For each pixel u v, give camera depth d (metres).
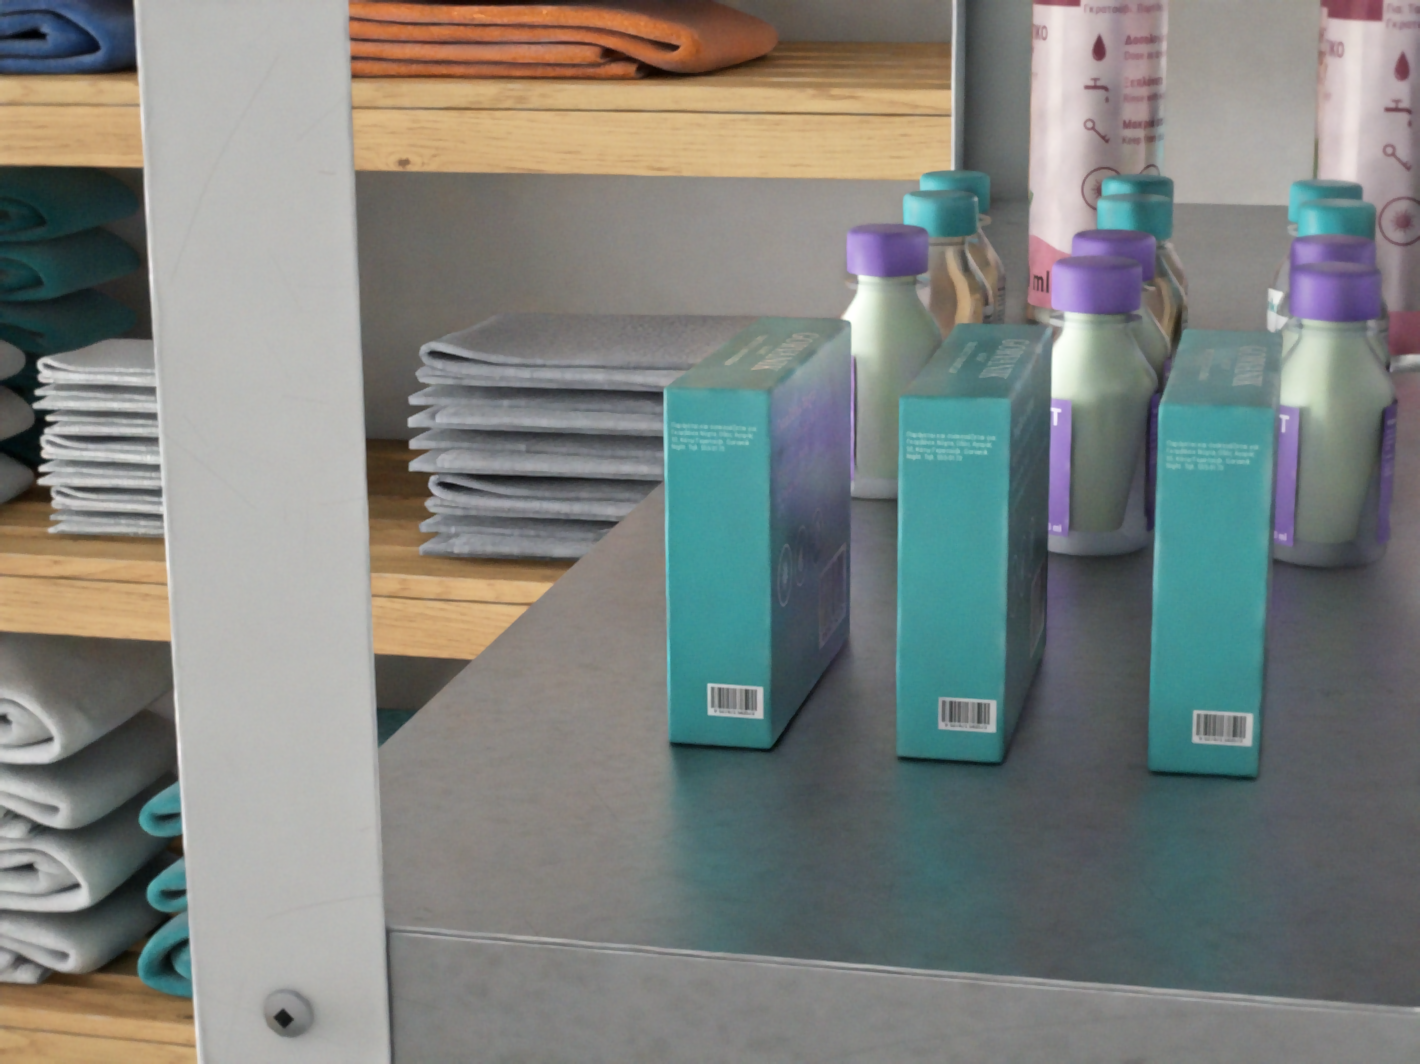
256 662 0.452
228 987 0.469
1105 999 0.436
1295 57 2.197
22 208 2.255
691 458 0.537
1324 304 0.671
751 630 0.543
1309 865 0.485
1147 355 0.734
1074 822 0.507
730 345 0.578
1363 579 0.673
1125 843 0.496
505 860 0.491
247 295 0.436
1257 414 0.512
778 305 2.344
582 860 0.490
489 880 0.481
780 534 0.546
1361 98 0.921
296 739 0.454
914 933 0.456
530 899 0.472
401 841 0.500
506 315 2.160
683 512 0.541
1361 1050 0.428
